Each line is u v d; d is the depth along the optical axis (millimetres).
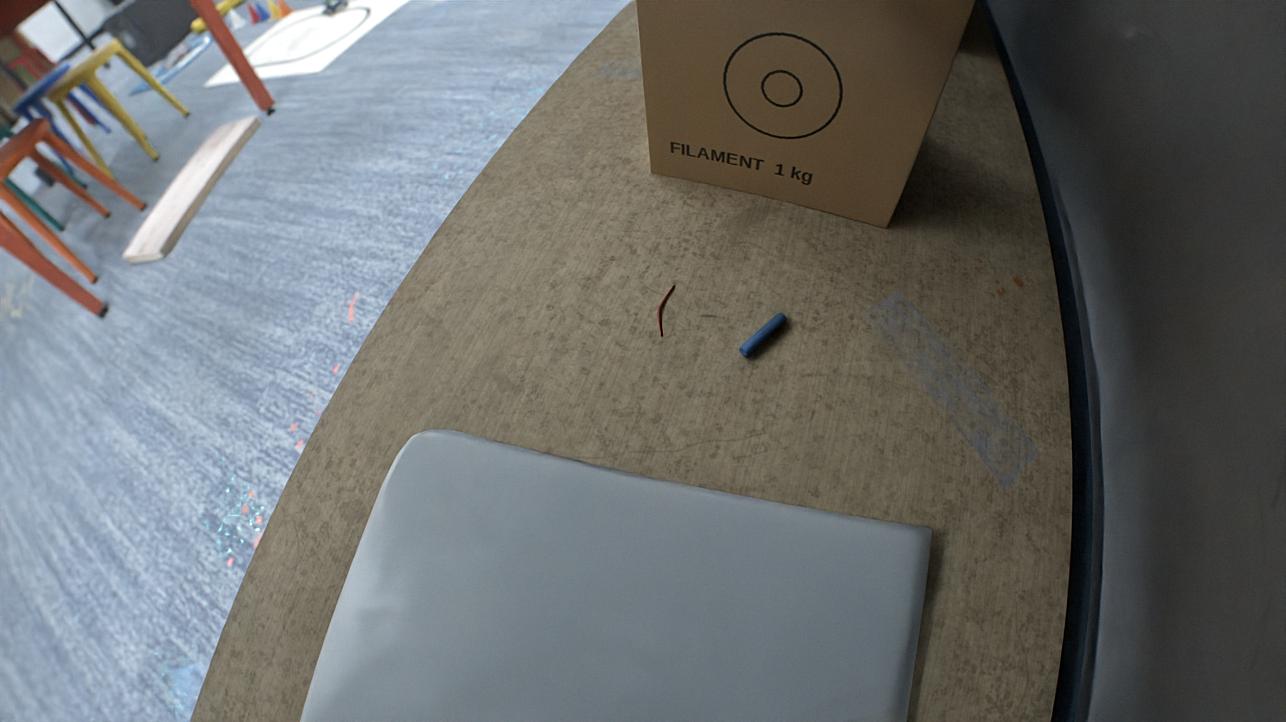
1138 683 200
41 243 1028
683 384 315
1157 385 267
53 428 650
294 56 1290
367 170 893
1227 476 185
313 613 252
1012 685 212
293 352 688
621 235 377
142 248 837
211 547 539
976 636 229
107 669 438
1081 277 398
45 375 724
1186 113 247
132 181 1080
